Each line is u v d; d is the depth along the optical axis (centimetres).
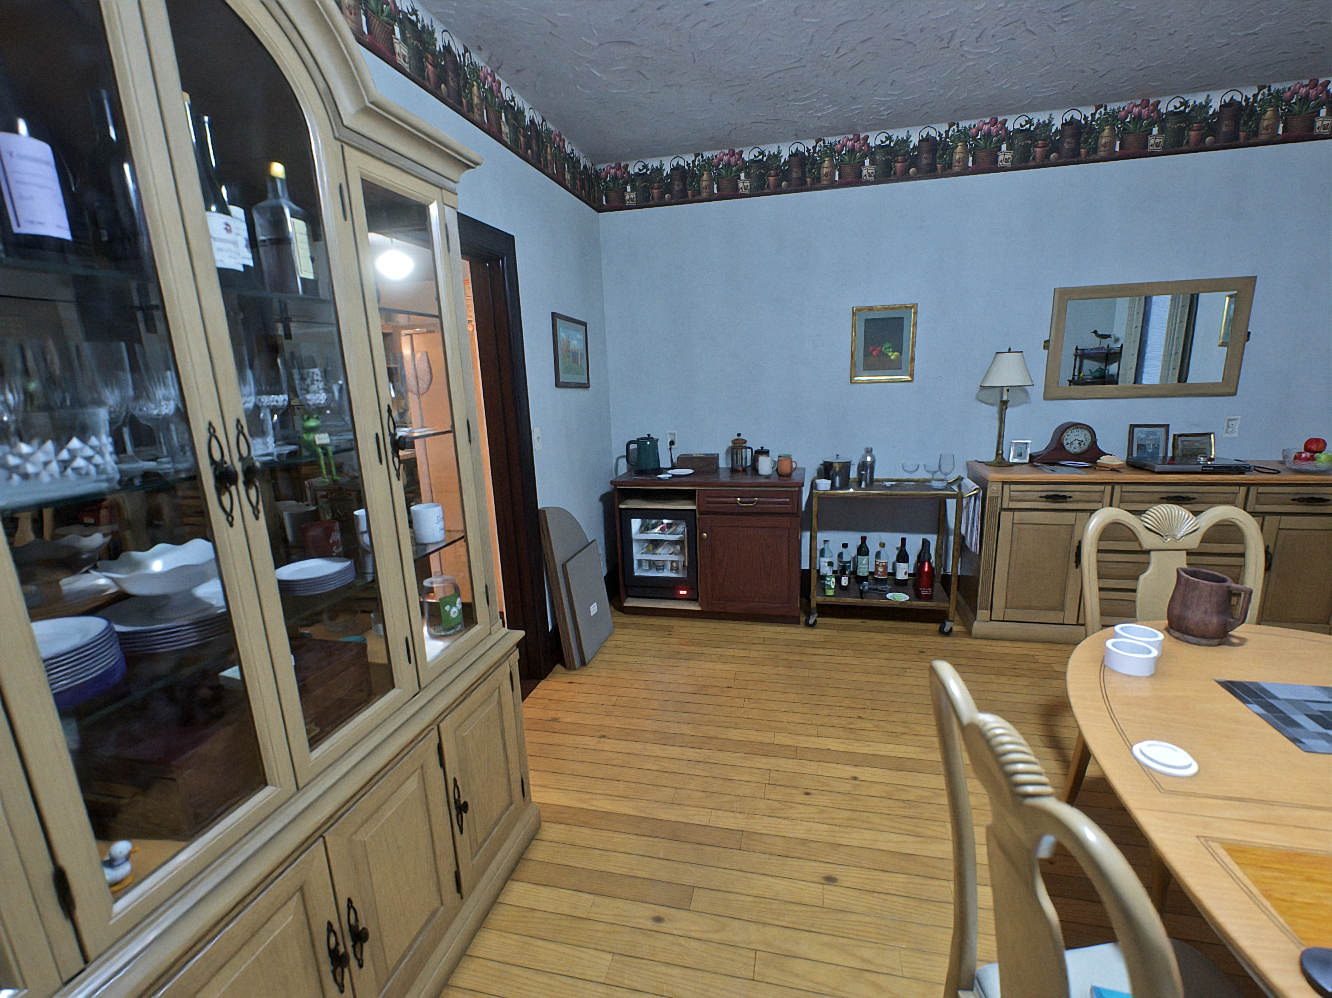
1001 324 339.1
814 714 265.9
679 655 325.5
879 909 169.9
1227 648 154.1
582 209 349.3
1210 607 152.9
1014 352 319.6
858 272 349.5
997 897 87.4
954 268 338.1
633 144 337.8
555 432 318.0
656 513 359.9
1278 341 312.3
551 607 316.8
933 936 161.3
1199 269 312.9
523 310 280.8
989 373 327.6
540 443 299.5
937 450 361.8
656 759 239.1
